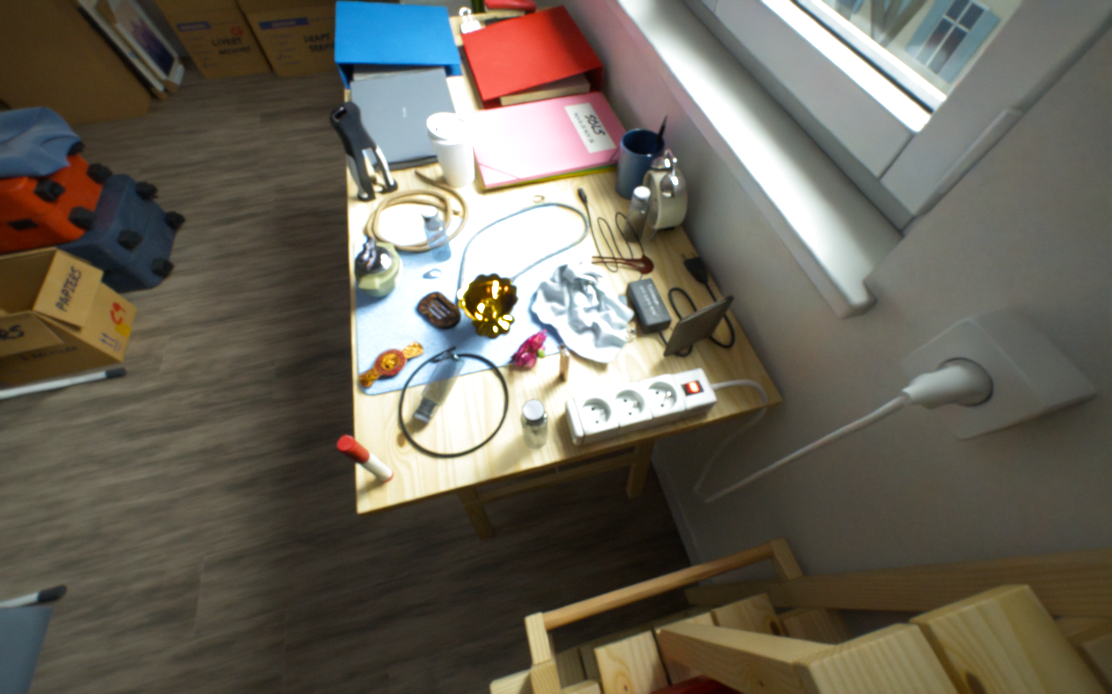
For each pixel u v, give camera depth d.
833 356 0.530
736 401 0.619
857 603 0.508
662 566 1.165
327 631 1.084
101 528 1.203
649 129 0.872
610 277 0.736
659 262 0.754
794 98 0.608
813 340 0.557
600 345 0.661
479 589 1.134
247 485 1.267
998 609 0.267
